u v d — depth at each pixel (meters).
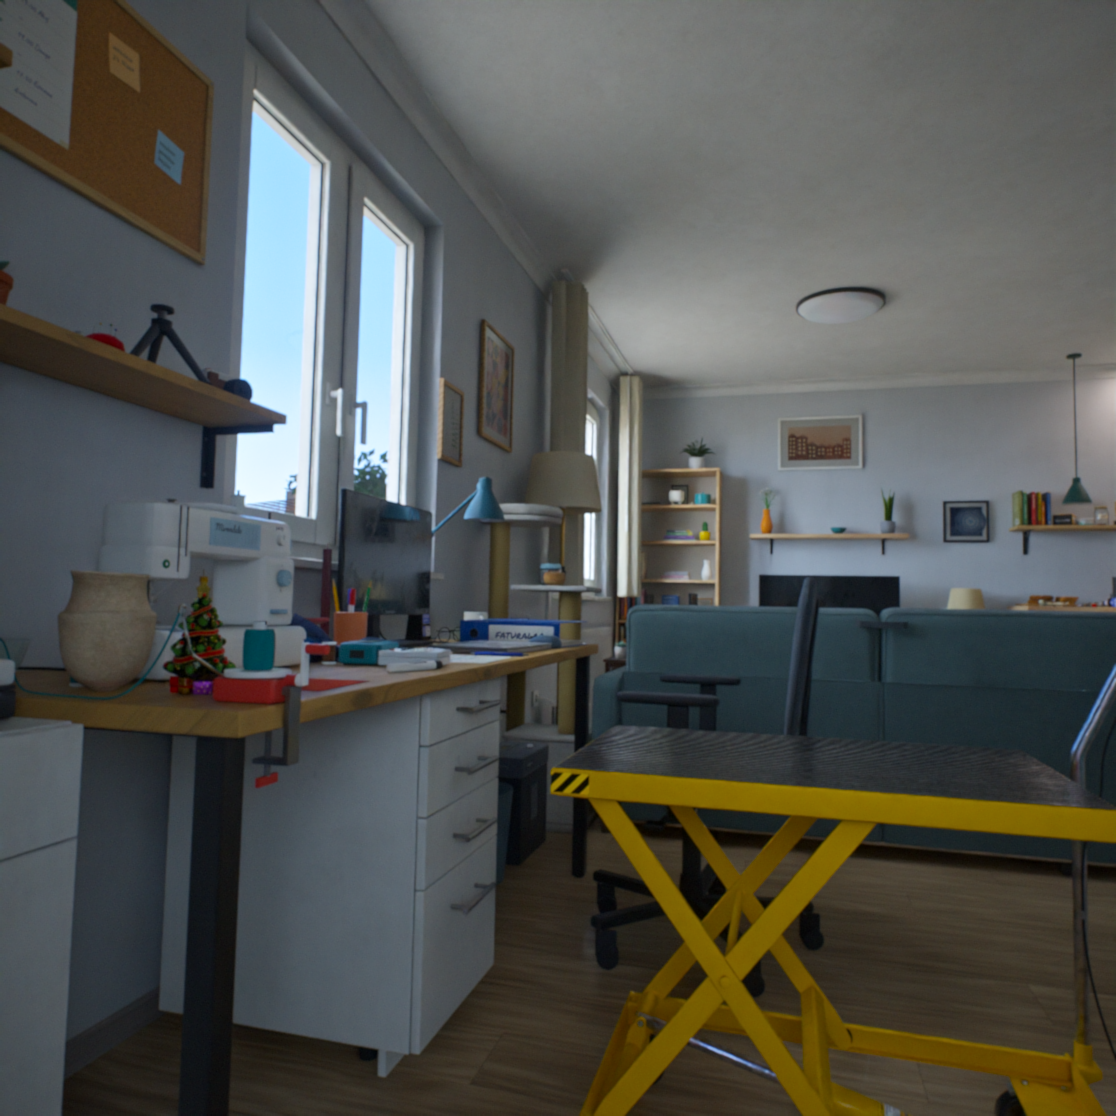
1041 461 5.837
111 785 1.600
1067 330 5.054
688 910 1.152
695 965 2.009
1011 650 2.795
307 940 1.564
